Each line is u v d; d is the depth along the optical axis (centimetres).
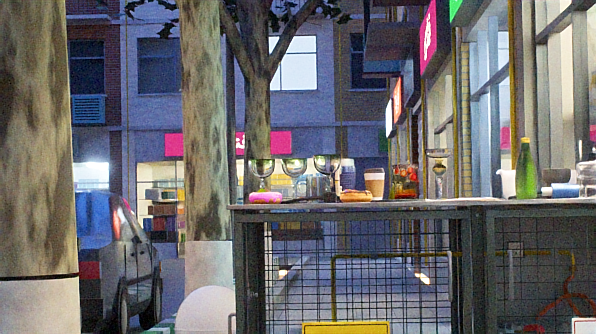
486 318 525.8
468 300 463.4
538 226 526.4
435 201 464.5
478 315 465.9
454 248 525.1
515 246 518.1
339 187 504.9
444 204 464.3
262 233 527.2
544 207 526.5
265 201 476.2
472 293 468.6
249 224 507.6
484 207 527.1
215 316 672.4
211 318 672.1
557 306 525.3
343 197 477.5
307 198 478.9
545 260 525.9
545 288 525.6
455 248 525.1
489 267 463.5
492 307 463.1
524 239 526.3
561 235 526.0
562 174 492.2
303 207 465.6
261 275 526.7
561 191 479.8
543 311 513.1
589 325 461.7
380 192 494.0
